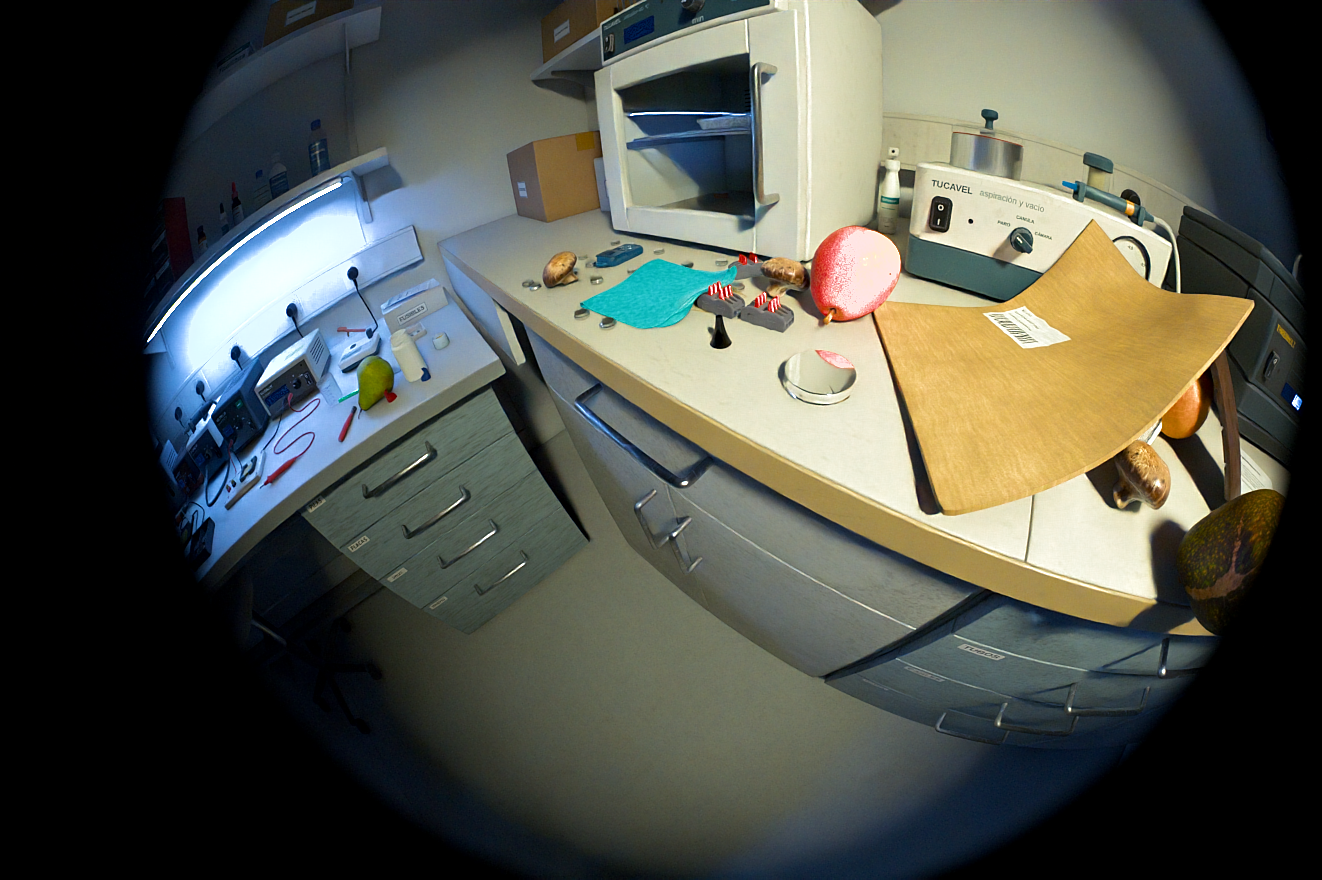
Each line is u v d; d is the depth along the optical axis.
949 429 0.154
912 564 0.179
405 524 0.417
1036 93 0.333
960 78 0.410
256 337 0.326
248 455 0.204
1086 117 0.287
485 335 1.008
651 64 0.344
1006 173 0.284
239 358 0.270
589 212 0.785
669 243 0.487
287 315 0.406
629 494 0.522
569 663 0.601
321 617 0.303
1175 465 0.087
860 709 0.478
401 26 0.418
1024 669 0.137
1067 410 0.126
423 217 0.745
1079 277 0.208
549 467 1.206
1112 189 0.284
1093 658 0.081
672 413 0.215
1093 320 0.182
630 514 0.605
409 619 0.563
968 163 0.308
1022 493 0.104
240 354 0.274
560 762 0.333
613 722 0.471
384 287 0.700
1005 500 0.106
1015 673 0.146
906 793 0.219
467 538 0.538
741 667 0.623
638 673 0.603
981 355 0.204
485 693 0.453
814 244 0.373
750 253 0.361
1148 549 0.062
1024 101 0.356
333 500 0.291
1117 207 0.185
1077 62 0.245
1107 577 0.066
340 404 0.387
